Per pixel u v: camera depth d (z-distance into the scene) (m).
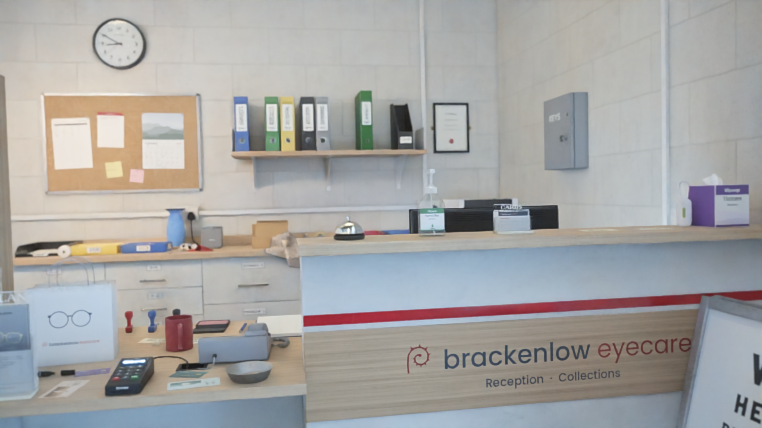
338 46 3.894
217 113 3.782
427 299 1.666
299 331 2.007
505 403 1.704
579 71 2.978
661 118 2.355
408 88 3.977
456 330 1.674
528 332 1.709
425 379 1.664
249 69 3.806
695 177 2.173
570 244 1.624
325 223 3.913
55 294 1.712
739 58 1.951
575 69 3.017
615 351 1.755
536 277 1.717
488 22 4.053
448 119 4.019
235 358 1.688
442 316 1.669
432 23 3.991
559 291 1.730
